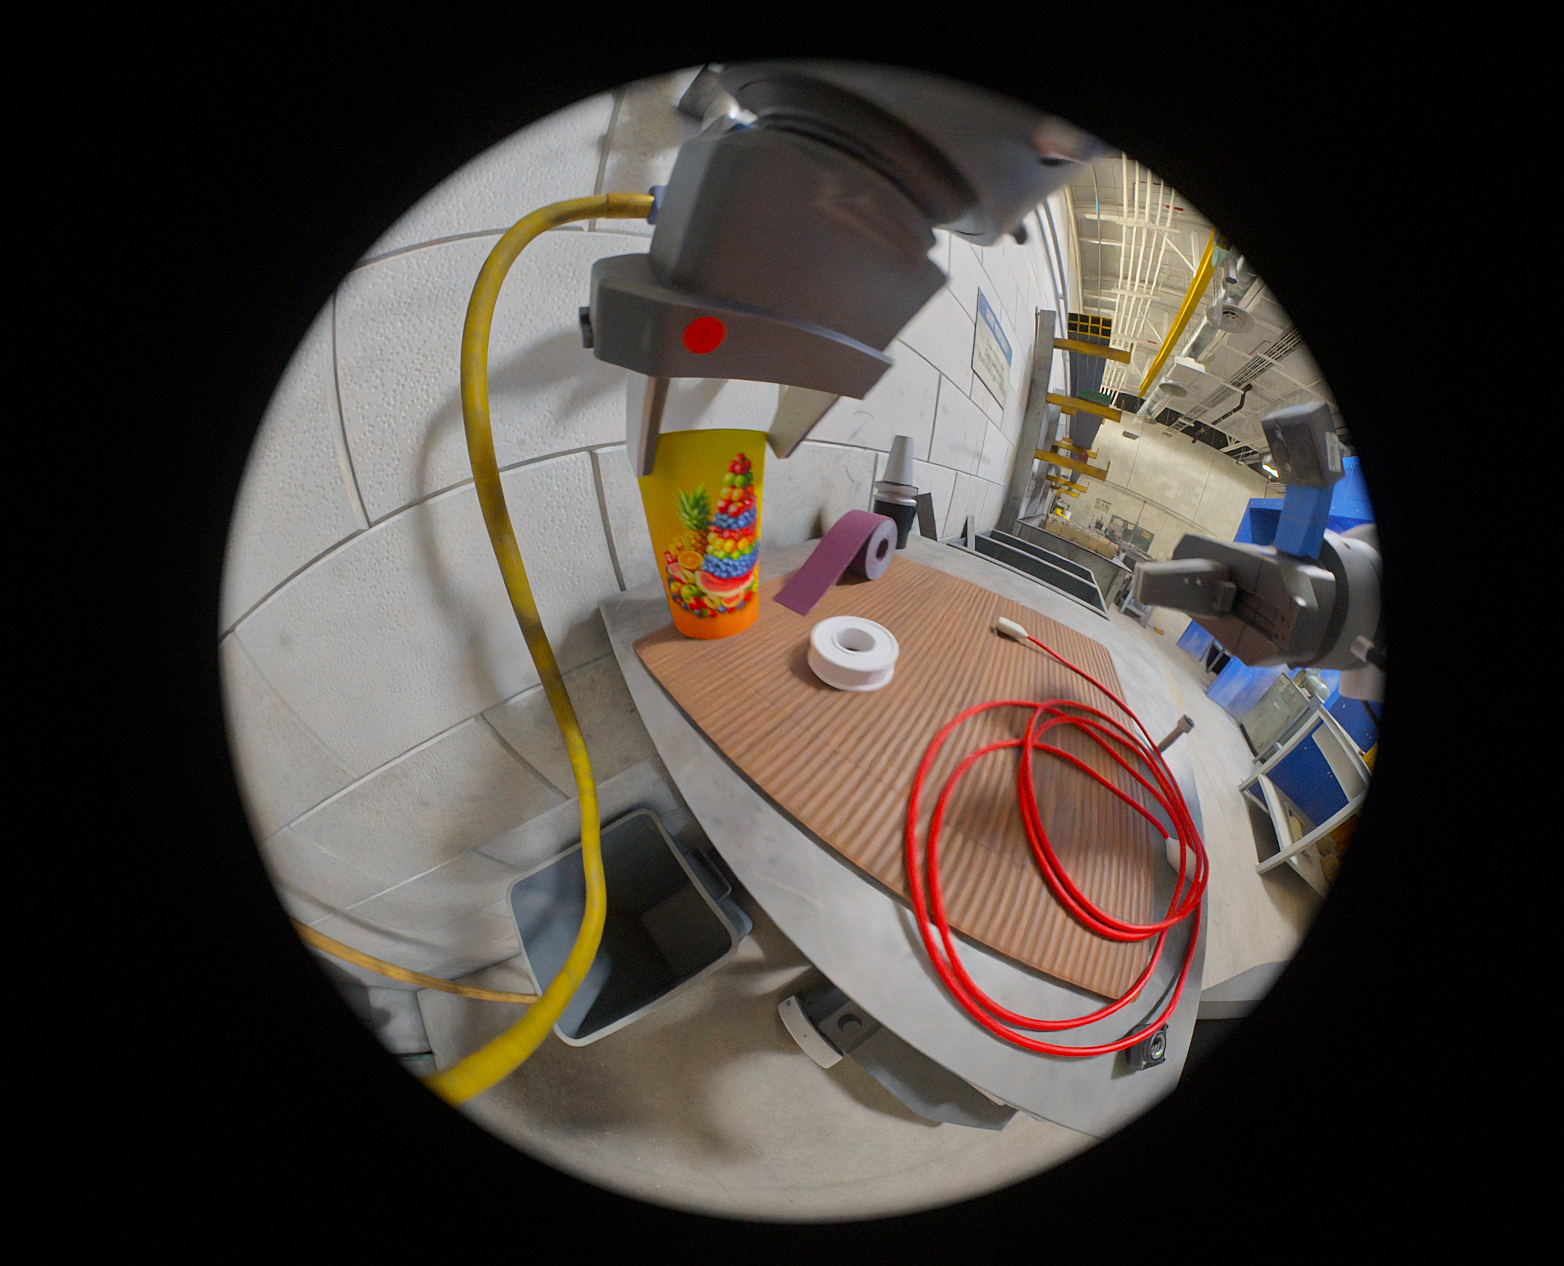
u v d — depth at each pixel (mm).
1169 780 84
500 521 100
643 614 211
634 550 237
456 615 135
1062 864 68
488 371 73
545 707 230
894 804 100
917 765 115
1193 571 63
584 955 85
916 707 143
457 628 138
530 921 199
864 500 431
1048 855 71
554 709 156
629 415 82
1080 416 802
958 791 103
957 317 318
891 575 288
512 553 113
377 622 75
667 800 455
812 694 149
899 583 272
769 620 204
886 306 51
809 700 145
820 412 111
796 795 103
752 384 220
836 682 153
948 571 328
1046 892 61
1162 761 94
